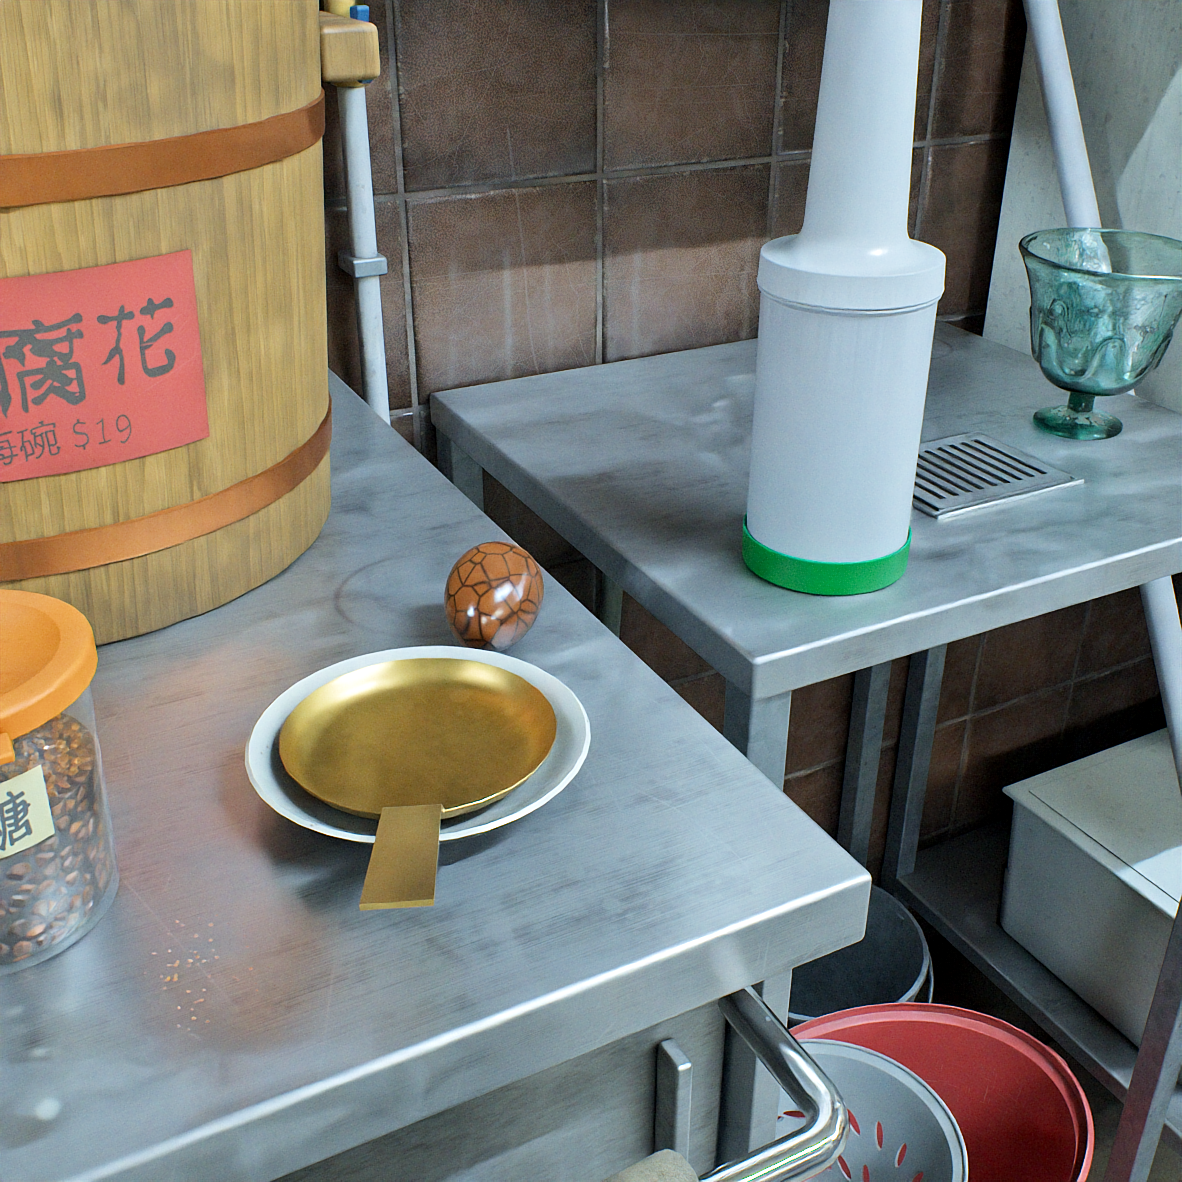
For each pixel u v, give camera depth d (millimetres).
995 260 1147
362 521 684
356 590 617
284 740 473
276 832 459
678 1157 388
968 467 840
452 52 881
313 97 581
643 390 980
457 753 482
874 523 681
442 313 957
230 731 514
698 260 1041
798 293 630
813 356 641
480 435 902
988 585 707
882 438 658
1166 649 1002
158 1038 377
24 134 461
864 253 628
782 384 659
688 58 963
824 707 1333
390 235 915
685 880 437
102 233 491
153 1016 384
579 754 465
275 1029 380
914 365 649
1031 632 1440
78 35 456
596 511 790
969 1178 1230
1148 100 975
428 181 911
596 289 1010
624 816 467
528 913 423
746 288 1073
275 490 605
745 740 672
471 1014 385
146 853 449
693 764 495
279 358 585
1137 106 985
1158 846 1233
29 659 385
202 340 539
